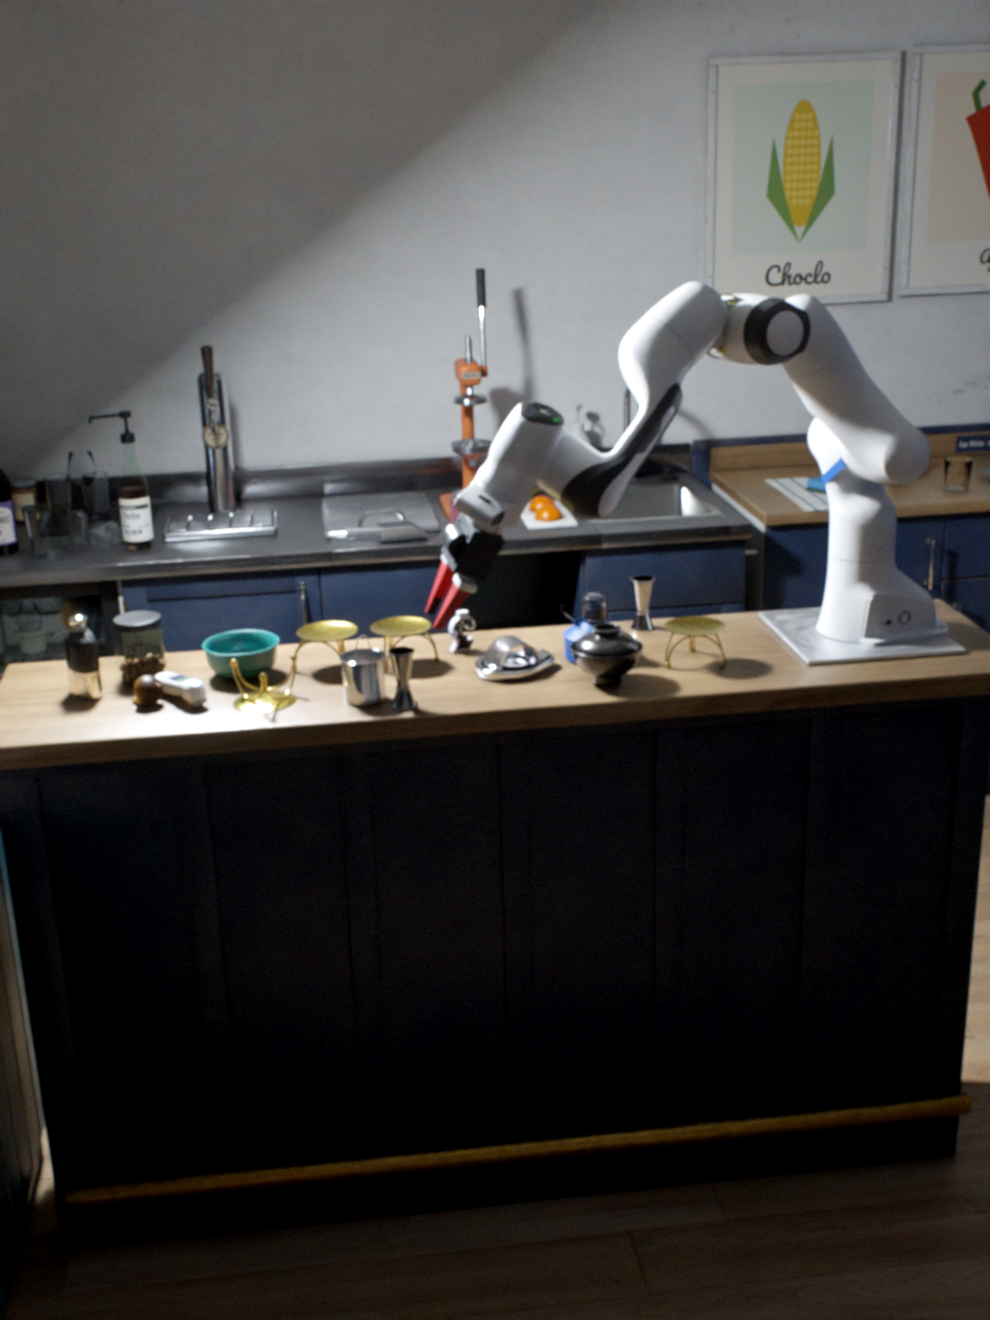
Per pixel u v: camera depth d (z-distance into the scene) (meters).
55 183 4.077
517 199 4.228
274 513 4.124
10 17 3.934
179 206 4.132
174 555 3.842
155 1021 2.639
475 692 2.479
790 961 2.749
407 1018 2.695
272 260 4.206
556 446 2.236
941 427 4.580
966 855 2.711
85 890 2.543
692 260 4.339
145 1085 2.678
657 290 4.355
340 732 2.385
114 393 4.274
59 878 2.531
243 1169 2.654
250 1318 2.601
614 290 4.341
